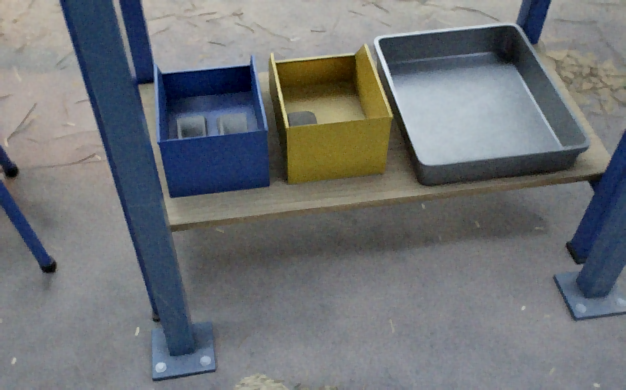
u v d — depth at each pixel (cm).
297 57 164.3
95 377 109.9
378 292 120.4
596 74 159.7
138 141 75.7
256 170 108.1
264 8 177.7
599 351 113.1
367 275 122.8
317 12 176.6
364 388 108.6
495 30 131.0
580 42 167.8
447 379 109.7
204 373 110.3
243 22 173.7
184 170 105.5
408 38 129.1
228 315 117.3
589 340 114.4
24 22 173.0
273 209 108.3
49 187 136.7
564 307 118.5
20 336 114.8
